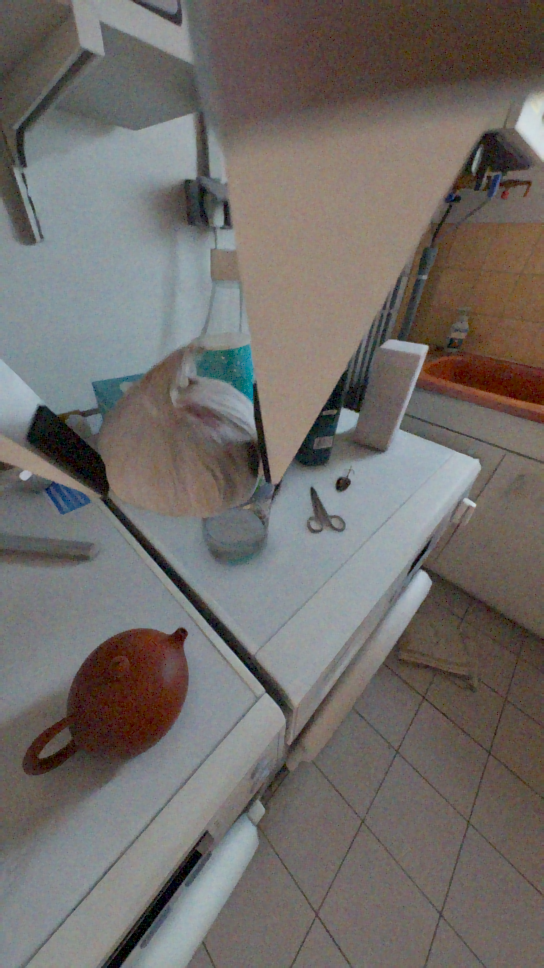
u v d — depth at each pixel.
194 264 0.673
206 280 0.710
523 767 0.894
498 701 1.026
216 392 0.085
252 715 0.261
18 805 0.213
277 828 0.777
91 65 0.263
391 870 0.733
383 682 1.054
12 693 0.264
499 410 0.933
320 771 0.866
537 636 1.212
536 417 0.879
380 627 0.500
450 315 1.388
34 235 0.470
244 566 0.381
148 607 0.332
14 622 0.313
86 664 0.234
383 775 0.866
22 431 0.070
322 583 0.368
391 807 0.816
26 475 0.307
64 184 0.476
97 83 0.345
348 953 0.643
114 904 0.184
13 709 0.256
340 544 0.418
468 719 0.981
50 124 0.438
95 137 0.475
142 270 0.608
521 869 0.744
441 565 1.324
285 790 0.832
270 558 0.393
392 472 0.563
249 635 0.314
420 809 0.816
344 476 0.545
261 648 0.304
